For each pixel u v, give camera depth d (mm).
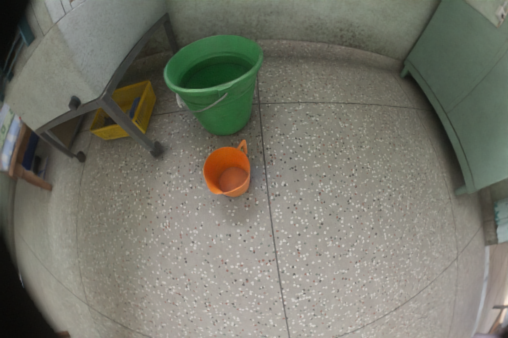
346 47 766
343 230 457
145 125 525
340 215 478
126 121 299
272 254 410
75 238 258
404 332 244
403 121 700
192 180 478
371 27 643
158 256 352
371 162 573
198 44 416
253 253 406
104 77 200
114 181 423
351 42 743
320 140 590
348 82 764
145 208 411
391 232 458
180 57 392
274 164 532
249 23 611
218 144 542
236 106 429
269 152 549
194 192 462
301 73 748
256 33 665
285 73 735
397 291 351
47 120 139
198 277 349
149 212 408
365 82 789
